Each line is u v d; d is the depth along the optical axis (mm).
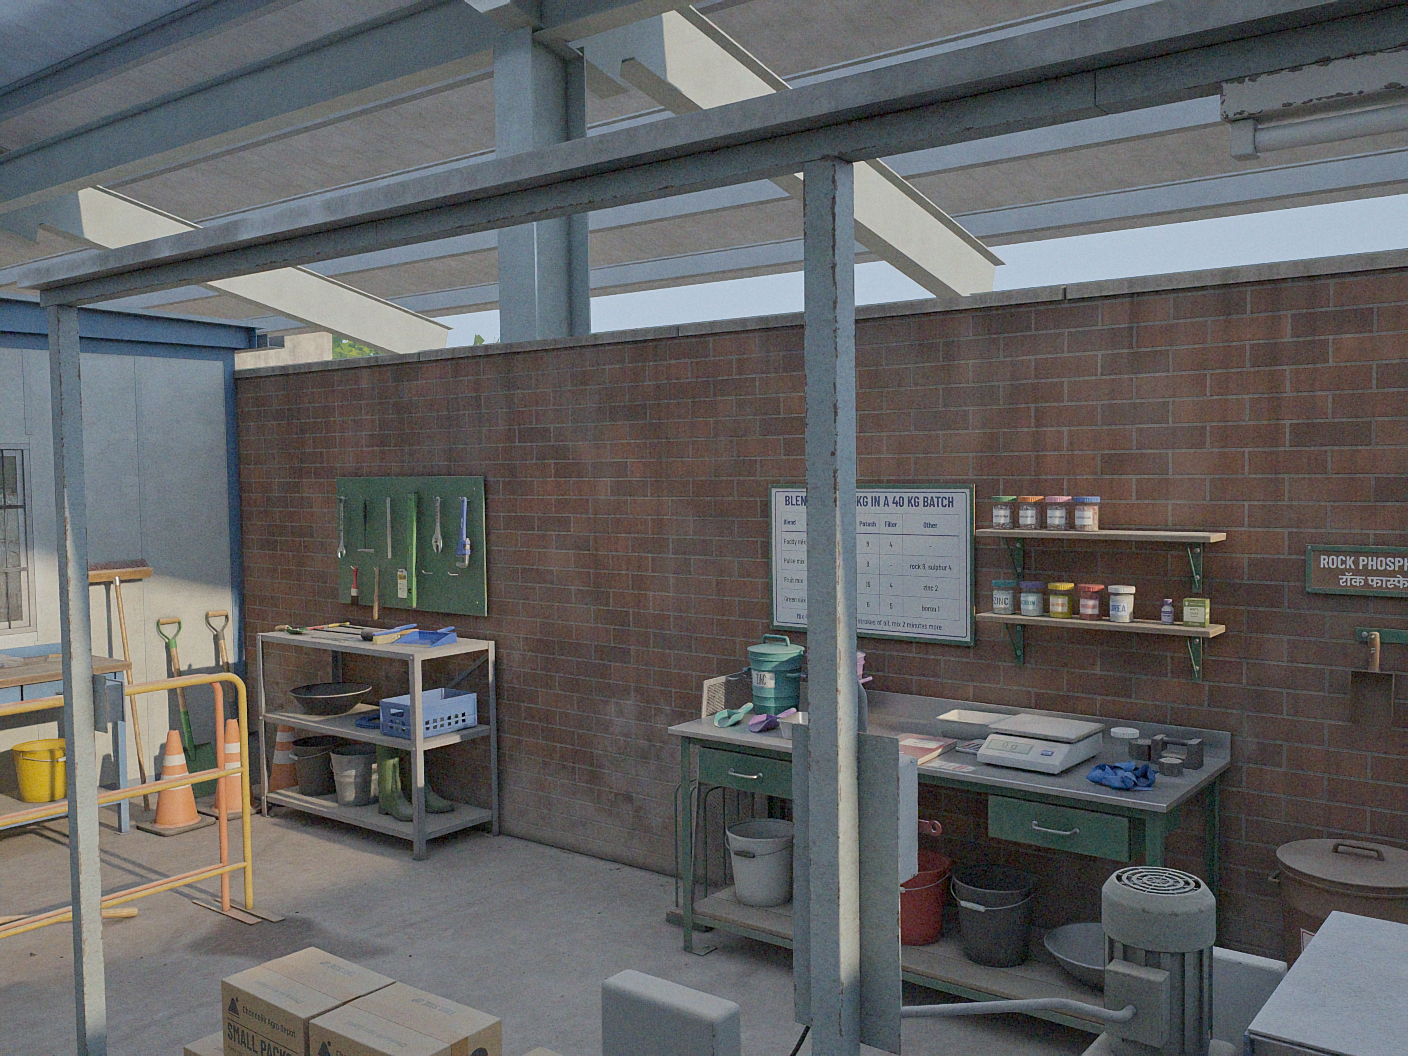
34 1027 4120
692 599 5374
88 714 2974
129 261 2584
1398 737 3727
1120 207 9612
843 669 1633
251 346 7448
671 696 5475
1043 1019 4072
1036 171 9457
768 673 4777
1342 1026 1599
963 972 4043
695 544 5349
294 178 11600
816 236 1611
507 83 6535
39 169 10219
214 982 4458
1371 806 3782
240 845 6077
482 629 6216
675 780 5485
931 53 7898
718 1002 2077
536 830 6048
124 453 6939
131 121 9289
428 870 5659
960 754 4139
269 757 7439
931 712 4670
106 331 6780
